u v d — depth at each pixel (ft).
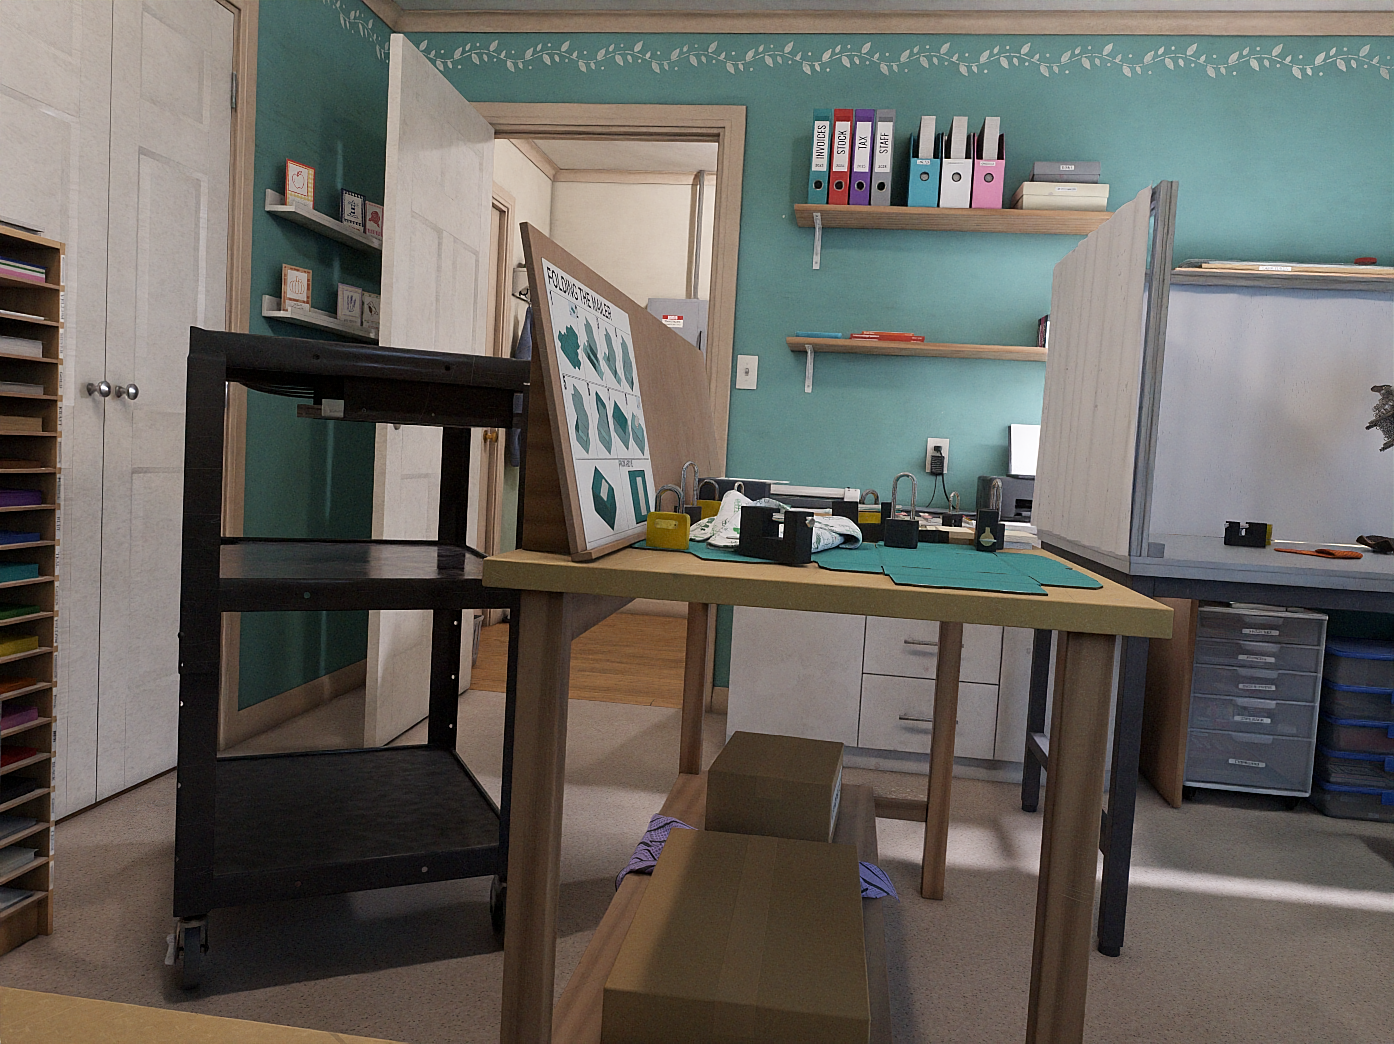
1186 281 8.897
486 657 14.476
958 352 11.013
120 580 8.204
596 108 11.921
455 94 10.805
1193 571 6.338
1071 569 4.118
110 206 7.826
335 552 6.966
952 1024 5.658
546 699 3.482
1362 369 8.895
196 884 5.385
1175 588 6.388
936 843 7.241
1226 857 8.410
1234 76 11.034
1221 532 9.128
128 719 8.406
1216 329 9.016
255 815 6.384
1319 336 8.933
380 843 6.066
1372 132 10.882
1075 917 3.284
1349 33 10.836
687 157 17.422
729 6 11.439
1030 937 6.766
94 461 7.835
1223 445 9.067
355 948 6.114
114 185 7.853
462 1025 5.377
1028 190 10.663
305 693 11.124
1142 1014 5.878
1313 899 7.656
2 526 5.947
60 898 6.531
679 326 18.267
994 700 9.961
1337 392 8.914
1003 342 11.503
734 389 11.936
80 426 7.669
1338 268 10.301
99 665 8.034
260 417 10.002
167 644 8.846
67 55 7.343
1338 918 7.343
